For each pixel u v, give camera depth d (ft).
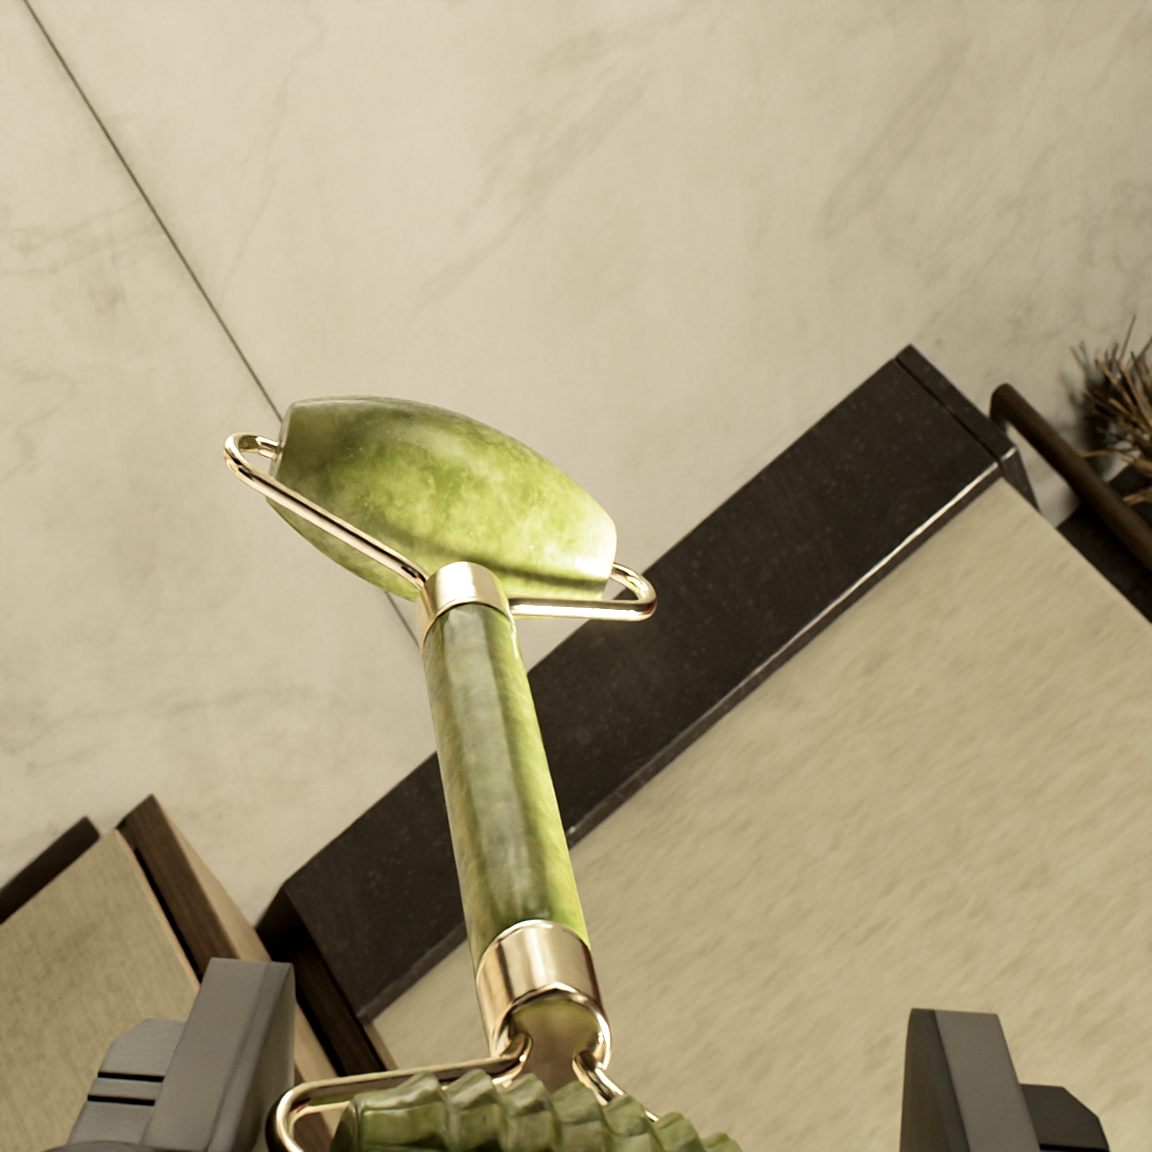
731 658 4.697
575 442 4.687
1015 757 4.366
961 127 4.725
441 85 4.218
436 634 0.939
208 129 4.076
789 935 4.375
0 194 3.977
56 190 4.014
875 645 4.620
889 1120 4.108
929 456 4.745
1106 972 4.080
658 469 4.801
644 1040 4.390
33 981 4.438
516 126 4.317
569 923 0.774
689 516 4.888
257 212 4.184
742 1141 4.204
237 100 4.074
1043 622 4.487
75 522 4.314
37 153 3.971
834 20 4.491
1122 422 5.092
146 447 4.304
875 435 4.829
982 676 4.483
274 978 0.711
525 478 1.036
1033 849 4.256
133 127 4.019
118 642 4.466
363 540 1.000
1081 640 4.433
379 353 4.414
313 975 4.875
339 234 4.269
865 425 4.853
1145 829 4.184
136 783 4.627
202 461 4.364
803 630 4.662
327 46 4.097
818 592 4.689
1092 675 4.385
